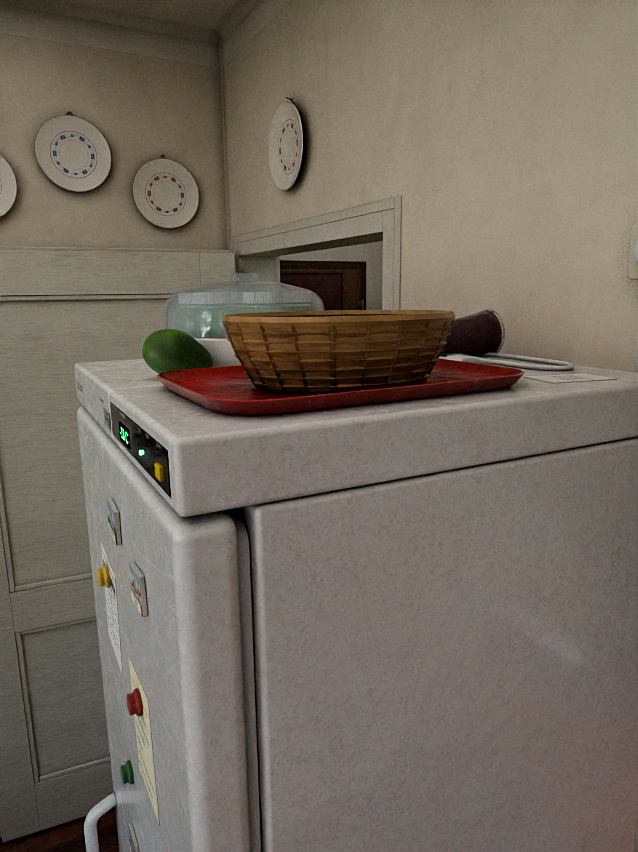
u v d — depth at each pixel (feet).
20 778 6.909
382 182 4.360
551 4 2.970
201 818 1.671
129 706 2.221
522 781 2.297
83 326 6.343
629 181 2.716
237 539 1.611
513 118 3.253
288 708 1.732
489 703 2.129
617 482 2.238
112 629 2.776
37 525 6.528
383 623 1.839
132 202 6.643
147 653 2.018
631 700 2.543
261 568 1.612
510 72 3.237
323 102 4.957
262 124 6.030
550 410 2.007
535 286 3.246
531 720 2.256
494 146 3.392
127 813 3.084
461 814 2.167
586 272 2.961
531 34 3.092
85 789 7.249
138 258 6.382
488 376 2.323
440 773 2.077
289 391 1.991
